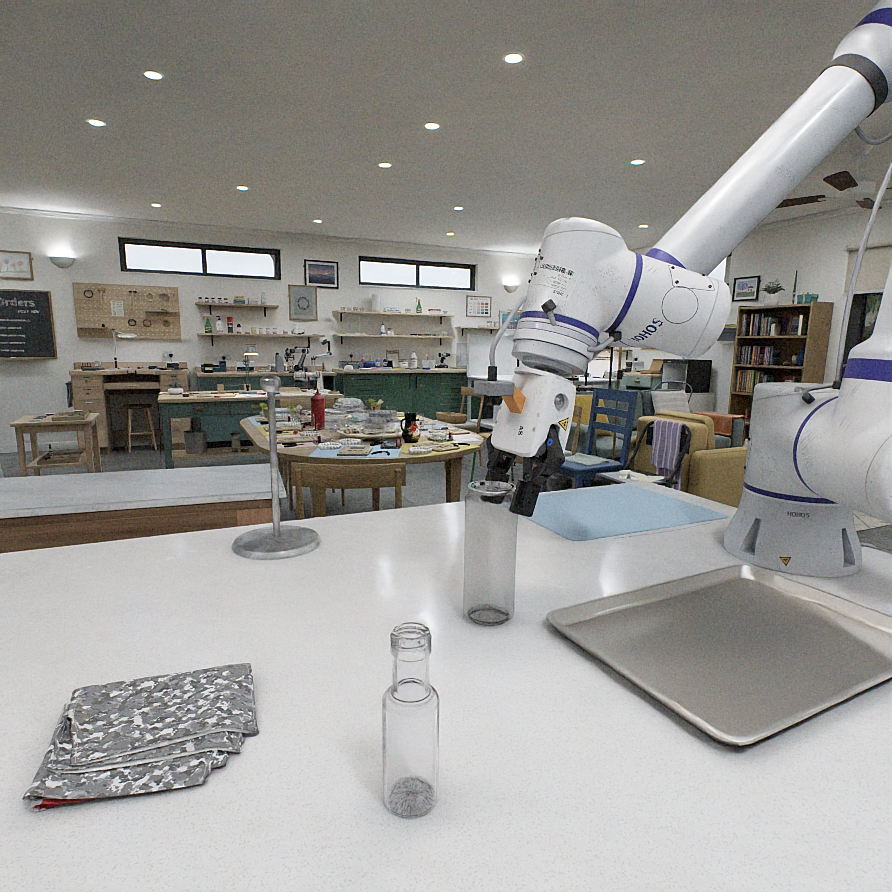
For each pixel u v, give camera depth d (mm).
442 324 8339
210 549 963
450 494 3048
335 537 1031
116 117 3565
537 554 960
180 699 531
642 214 6002
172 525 1526
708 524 1134
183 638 675
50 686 578
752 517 945
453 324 8411
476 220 6398
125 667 613
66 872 377
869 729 529
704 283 683
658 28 2489
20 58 2829
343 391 7313
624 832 413
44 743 497
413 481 5328
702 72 2882
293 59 2804
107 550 953
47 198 5647
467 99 3236
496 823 420
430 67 2867
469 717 539
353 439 2948
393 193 5289
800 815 431
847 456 732
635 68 2850
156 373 6411
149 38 2626
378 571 880
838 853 399
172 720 501
